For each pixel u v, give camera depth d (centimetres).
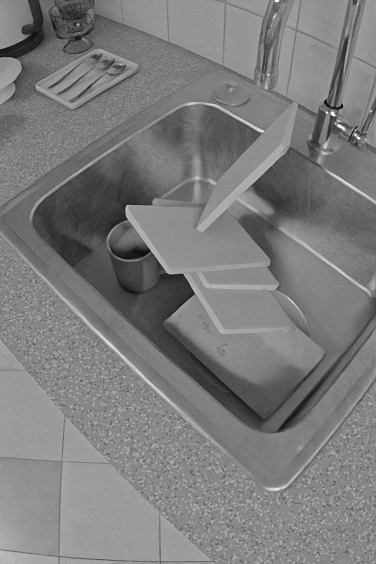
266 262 73.7
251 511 42.7
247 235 77.5
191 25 79.8
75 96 77.3
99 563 114.9
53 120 74.3
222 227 75.8
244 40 73.7
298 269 77.7
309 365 65.4
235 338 68.1
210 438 46.5
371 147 69.7
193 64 82.4
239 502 43.2
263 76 43.2
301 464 44.7
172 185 86.9
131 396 49.3
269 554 40.2
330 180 67.0
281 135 58.1
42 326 53.9
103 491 126.5
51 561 114.6
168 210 72.4
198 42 82.0
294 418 59.1
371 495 42.8
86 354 52.0
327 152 67.7
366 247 69.7
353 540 40.4
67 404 48.9
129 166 74.7
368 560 39.2
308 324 72.3
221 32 76.0
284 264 78.3
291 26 64.6
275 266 78.1
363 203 64.9
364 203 64.7
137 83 79.2
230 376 65.2
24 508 122.9
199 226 70.4
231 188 65.5
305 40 64.8
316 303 74.2
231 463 45.4
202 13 75.5
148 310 74.1
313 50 65.1
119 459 45.7
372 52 57.6
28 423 137.3
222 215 79.0
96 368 51.1
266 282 70.3
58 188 65.7
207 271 65.9
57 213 68.5
